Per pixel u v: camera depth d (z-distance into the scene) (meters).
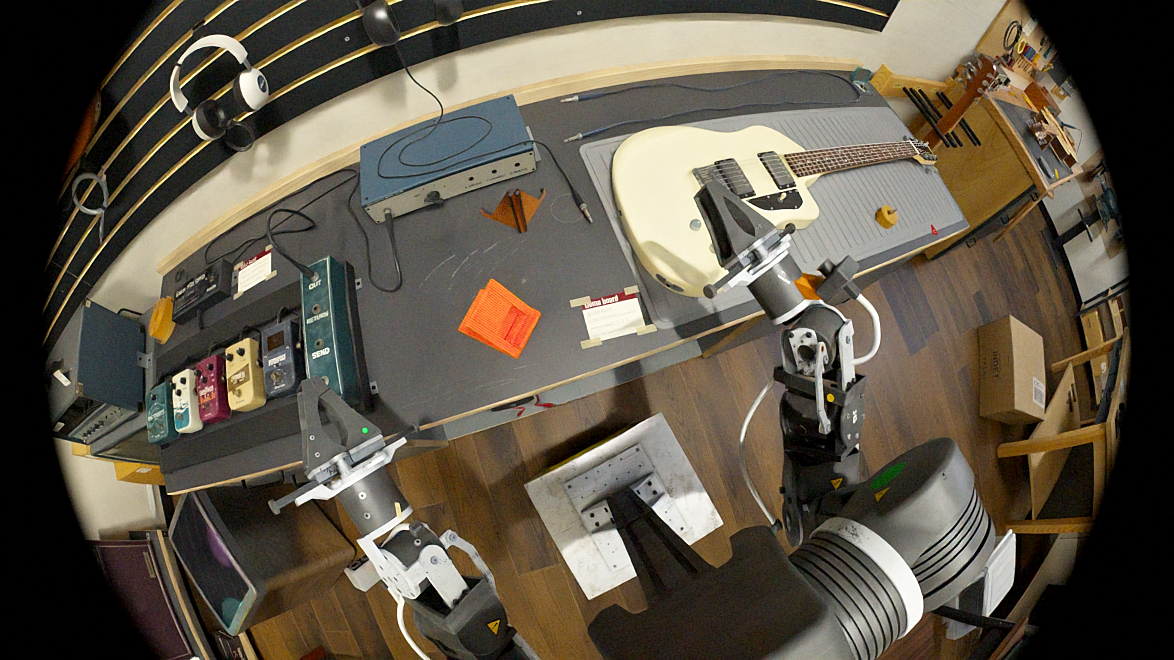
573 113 0.737
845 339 0.324
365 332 0.596
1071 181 1.293
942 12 0.586
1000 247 1.646
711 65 0.775
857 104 0.799
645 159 0.644
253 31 0.335
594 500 0.817
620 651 0.171
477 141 0.617
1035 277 1.603
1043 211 1.805
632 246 0.631
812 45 0.777
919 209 0.695
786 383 0.376
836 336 0.328
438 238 0.647
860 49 0.797
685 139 0.661
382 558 0.270
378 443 0.332
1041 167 0.692
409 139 0.627
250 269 0.630
